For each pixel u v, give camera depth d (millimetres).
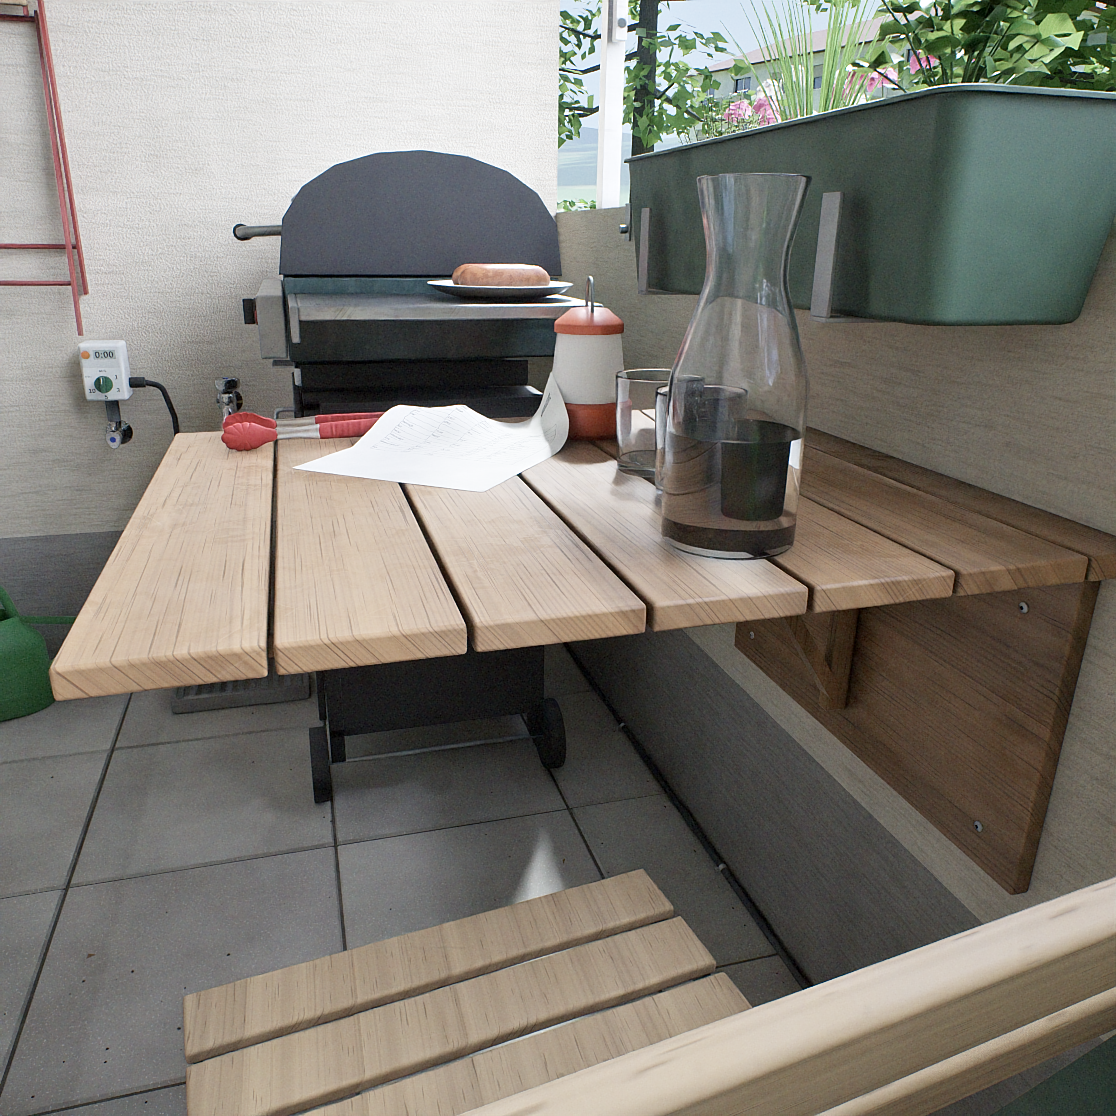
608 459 911
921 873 948
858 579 591
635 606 548
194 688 1892
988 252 612
